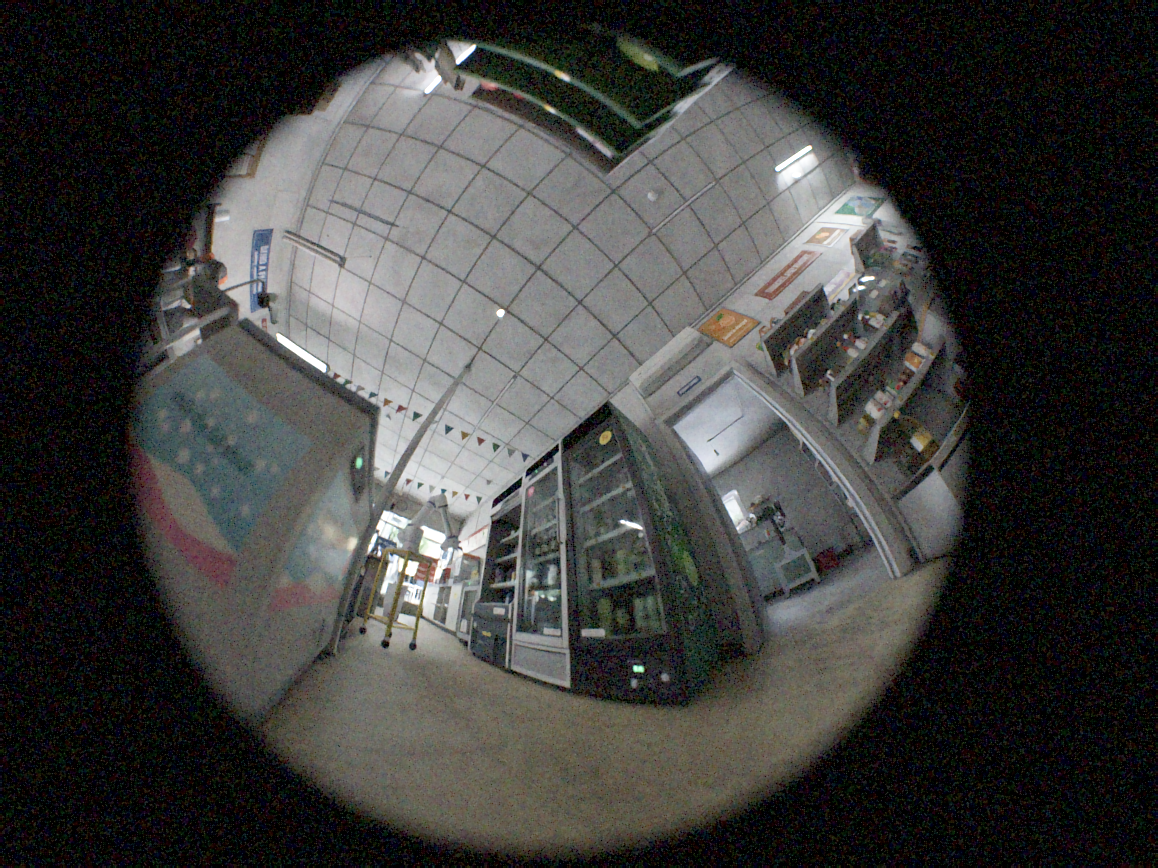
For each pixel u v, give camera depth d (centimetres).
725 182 74.0
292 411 26.1
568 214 136.6
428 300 194.6
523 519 185.7
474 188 111.0
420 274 171.2
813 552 142.6
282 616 12.8
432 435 346.9
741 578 83.5
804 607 59.9
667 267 166.3
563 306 209.1
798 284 88.8
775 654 33.8
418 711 28.9
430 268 168.3
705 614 73.1
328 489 30.5
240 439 14.6
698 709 25.8
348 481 41.6
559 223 143.9
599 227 144.8
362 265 146.0
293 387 27.6
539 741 24.6
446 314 209.3
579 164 95.1
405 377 265.2
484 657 117.3
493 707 44.6
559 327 226.8
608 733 26.5
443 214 126.9
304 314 163.4
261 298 26.2
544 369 265.9
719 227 117.4
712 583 92.8
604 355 250.3
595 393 290.4
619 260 168.5
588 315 215.6
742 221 101.6
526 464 398.8
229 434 12.6
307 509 23.0
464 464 401.8
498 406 306.8
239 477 12.9
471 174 98.6
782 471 241.2
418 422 325.6
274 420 22.0
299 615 19.3
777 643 41.6
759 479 275.6
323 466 27.9
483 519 457.4
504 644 114.3
